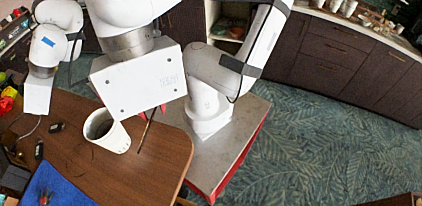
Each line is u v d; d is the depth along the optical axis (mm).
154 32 185
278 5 198
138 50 182
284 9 206
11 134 390
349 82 1217
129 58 182
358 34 862
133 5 109
